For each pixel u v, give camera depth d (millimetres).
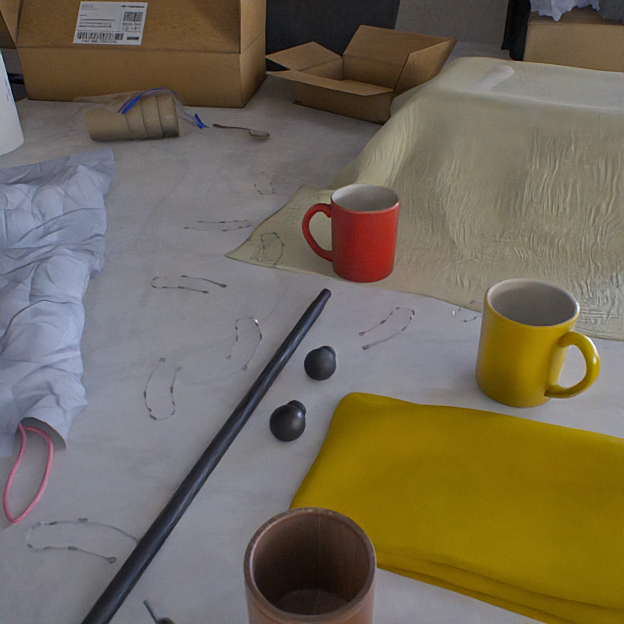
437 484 563
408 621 469
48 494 566
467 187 967
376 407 620
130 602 483
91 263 823
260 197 1057
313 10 1552
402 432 598
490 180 955
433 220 962
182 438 619
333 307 797
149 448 609
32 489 571
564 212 912
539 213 922
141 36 1396
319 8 1546
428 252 904
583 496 547
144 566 497
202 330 761
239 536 529
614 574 487
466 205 961
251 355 722
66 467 591
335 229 815
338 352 725
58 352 629
